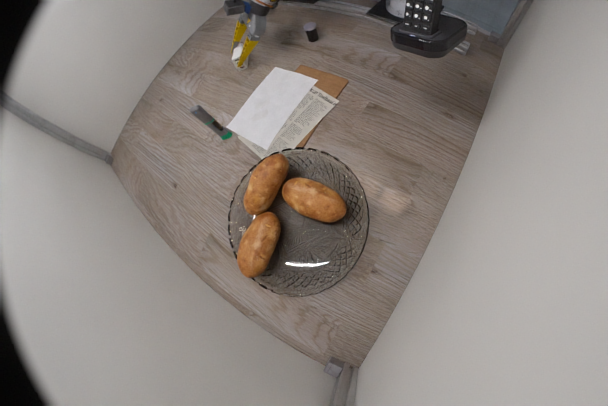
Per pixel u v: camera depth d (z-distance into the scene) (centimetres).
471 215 26.7
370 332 38.4
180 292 30.2
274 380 25.5
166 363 15.2
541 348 7.1
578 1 12.4
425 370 15.7
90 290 12.6
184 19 49.4
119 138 48.0
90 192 26.5
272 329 38.1
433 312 22.0
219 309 34.5
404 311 32.4
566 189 10.9
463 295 17.9
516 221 15.6
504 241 16.0
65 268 10.0
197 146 46.2
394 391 17.8
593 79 10.1
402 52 51.6
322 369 35.0
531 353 7.5
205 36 56.1
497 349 9.9
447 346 15.2
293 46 52.4
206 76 51.2
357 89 48.8
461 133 46.6
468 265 20.4
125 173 45.1
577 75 12.4
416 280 36.1
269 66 50.9
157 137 47.3
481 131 42.4
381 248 41.7
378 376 24.7
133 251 28.0
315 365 35.3
